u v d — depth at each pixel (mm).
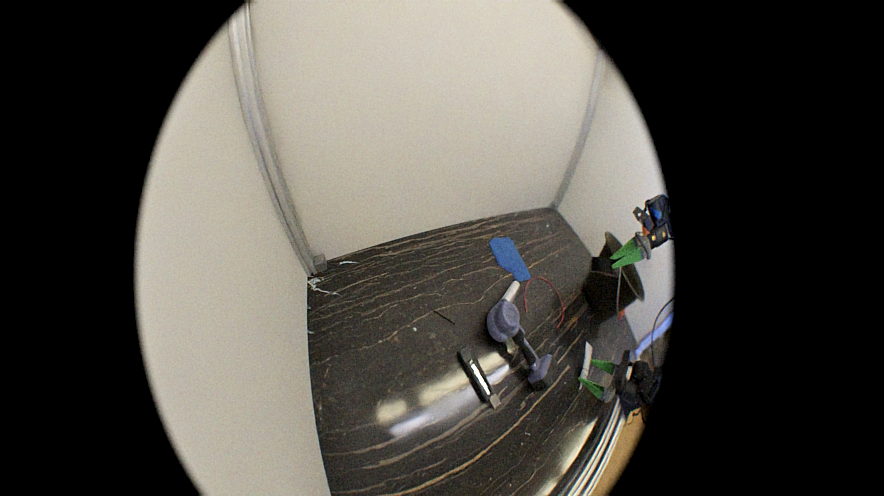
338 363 419
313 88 257
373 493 254
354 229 562
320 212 474
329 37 192
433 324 483
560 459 234
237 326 177
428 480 273
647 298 275
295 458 200
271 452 153
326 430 326
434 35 241
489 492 239
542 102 395
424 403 373
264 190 311
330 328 470
